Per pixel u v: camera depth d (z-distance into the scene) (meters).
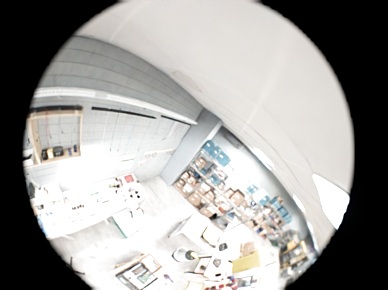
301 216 2.168
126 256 0.884
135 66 0.675
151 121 1.556
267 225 3.336
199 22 0.090
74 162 0.688
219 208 2.935
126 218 0.974
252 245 2.082
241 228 3.470
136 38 0.228
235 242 2.567
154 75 0.947
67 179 0.611
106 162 1.274
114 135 1.130
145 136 1.689
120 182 1.686
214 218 3.092
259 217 3.479
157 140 2.087
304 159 0.292
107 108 0.781
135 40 0.253
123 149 1.447
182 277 0.922
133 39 0.238
